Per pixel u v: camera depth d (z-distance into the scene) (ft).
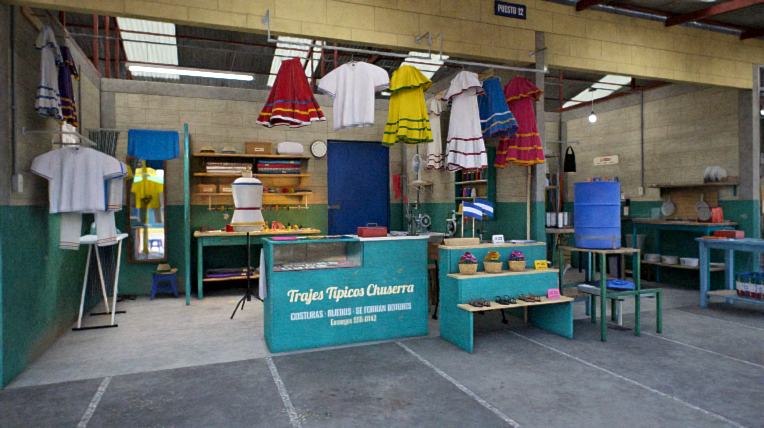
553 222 15.938
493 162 16.599
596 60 15.465
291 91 11.095
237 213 15.926
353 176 23.668
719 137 19.460
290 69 11.144
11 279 10.292
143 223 20.050
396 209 24.291
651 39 16.343
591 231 13.271
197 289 20.892
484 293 12.654
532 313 14.507
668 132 21.585
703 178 19.465
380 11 12.760
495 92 12.981
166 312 16.696
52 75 11.639
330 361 11.343
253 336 13.556
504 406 8.754
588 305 15.654
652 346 12.301
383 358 11.530
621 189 24.038
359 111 11.688
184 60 28.737
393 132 12.320
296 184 22.447
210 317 15.896
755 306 16.846
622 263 22.690
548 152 15.366
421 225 20.107
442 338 13.193
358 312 12.848
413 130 12.057
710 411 8.483
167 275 19.245
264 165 21.205
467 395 9.269
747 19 16.688
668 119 21.578
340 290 12.666
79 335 13.817
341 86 11.846
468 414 8.436
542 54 14.687
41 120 12.330
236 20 11.431
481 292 12.620
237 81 31.649
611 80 37.225
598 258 25.484
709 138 19.844
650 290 13.355
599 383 9.824
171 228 20.510
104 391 9.627
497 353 11.838
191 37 26.479
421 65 32.102
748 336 13.132
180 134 20.628
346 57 30.212
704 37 17.291
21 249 10.877
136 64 15.240
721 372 10.394
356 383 9.938
